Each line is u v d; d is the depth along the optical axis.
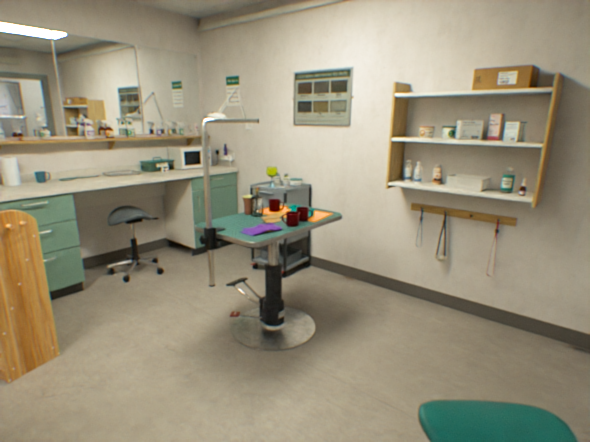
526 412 1.074
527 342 2.566
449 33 2.646
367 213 3.344
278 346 2.464
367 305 3.056
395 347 2.493
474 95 2.538
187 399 2.012
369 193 3.293
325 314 2.908
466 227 2.831
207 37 4.191
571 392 2.094
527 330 2.698
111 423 1.849
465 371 2.261
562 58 2.282
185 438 1.767
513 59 2.439
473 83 2.414
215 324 2.750
